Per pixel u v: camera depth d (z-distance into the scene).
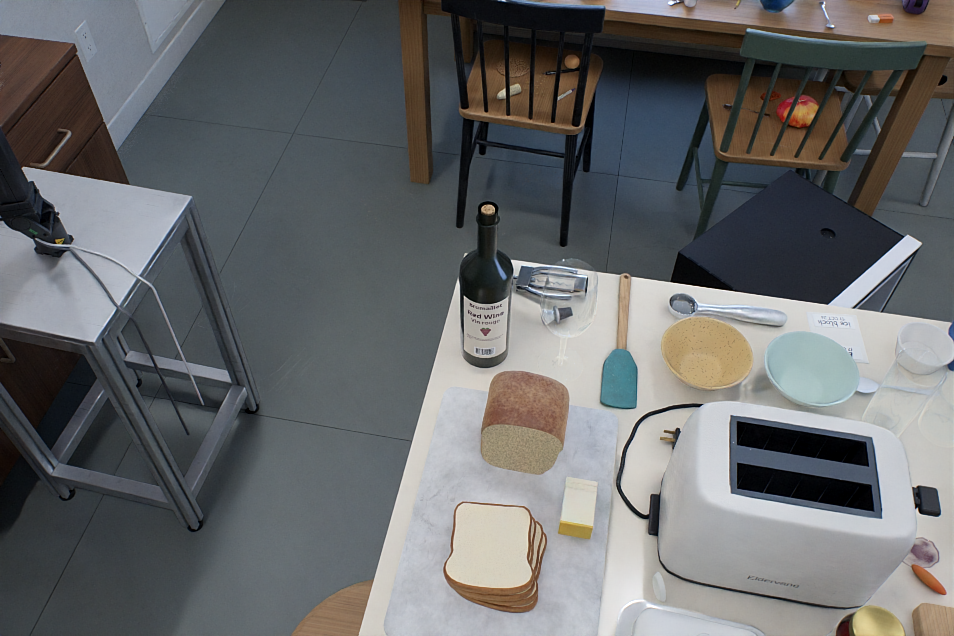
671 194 2.923
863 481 0.963
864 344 1.334
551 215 2.852
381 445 2.274
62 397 2.367
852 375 1.227
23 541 2.092
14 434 1.913
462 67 2.344
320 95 3.277
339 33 3.556
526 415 1.094
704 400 1.264
